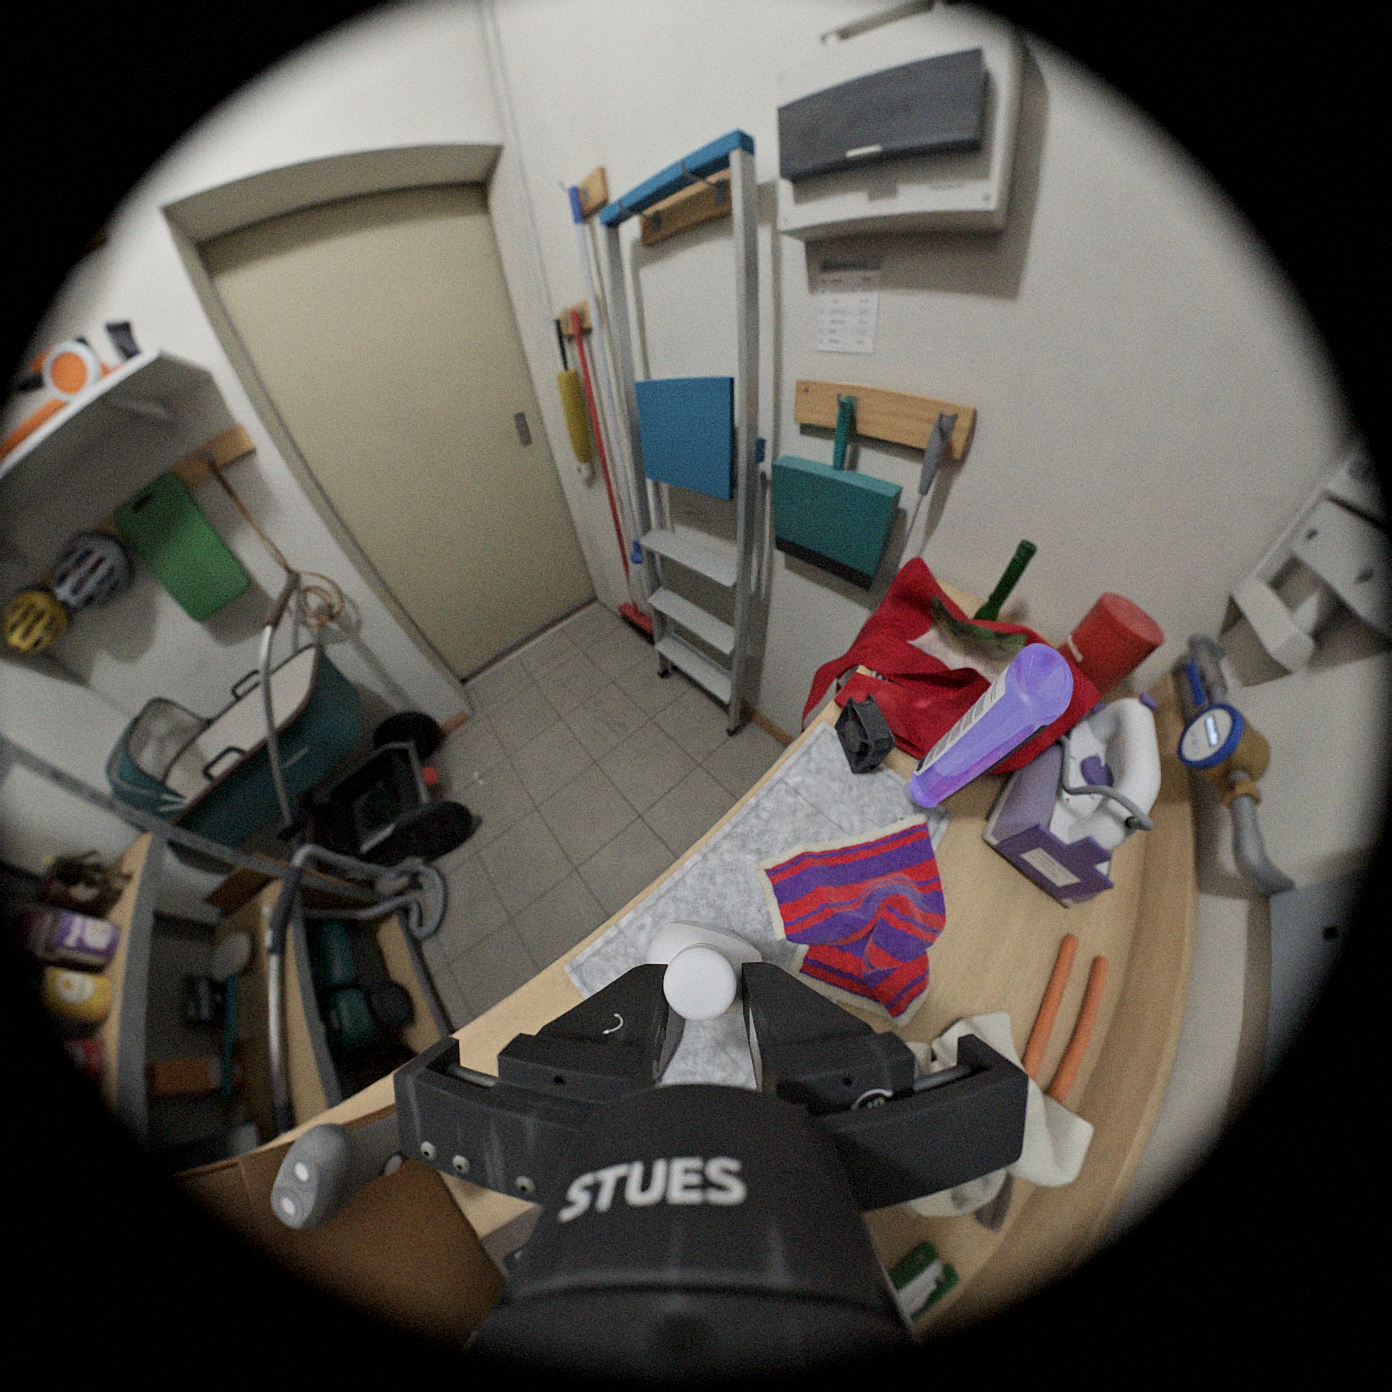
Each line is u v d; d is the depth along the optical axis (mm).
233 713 637
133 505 281
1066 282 146
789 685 1075
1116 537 257
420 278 638
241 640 669
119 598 329
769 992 92
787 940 215
